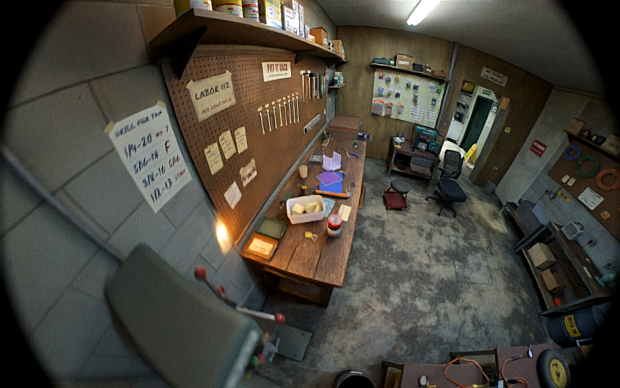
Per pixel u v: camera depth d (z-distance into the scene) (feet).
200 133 1.890
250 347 0.778
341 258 3.378
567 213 2.826
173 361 0.506
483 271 4.940
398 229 7.314
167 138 1.456
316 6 3.746
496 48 3.211
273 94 3.332
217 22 0.859
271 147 3.904
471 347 2.958
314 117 6.508
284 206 4.535
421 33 5.201
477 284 4.605
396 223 7.582
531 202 4.885
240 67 2.125
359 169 5.729
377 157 11.873
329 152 6.655
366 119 10.238
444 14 2.699
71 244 0.557
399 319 4.424
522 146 5.954
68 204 0.538
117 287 0.746
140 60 0.800
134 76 0.822
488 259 5.290
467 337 3.263
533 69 2.869
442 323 3.932
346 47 7.306
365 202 8.709
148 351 0.501
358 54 7.414
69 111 0.421
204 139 1.992
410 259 6.118
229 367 0.579
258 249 3.526
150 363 0.459
